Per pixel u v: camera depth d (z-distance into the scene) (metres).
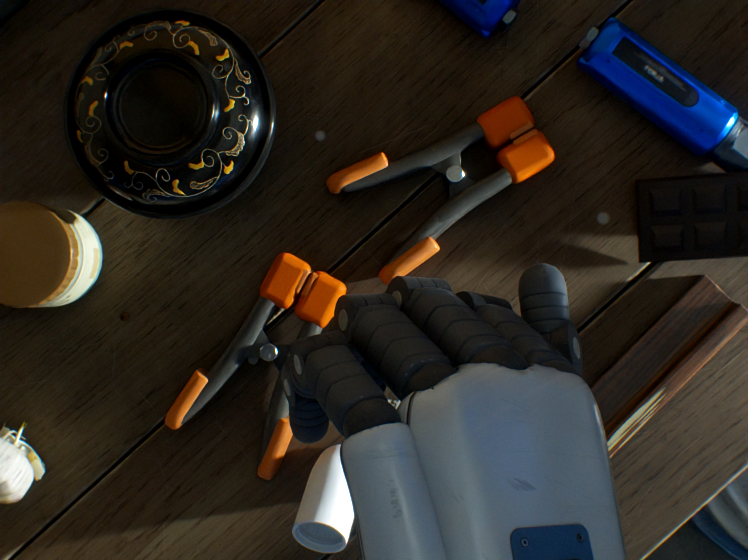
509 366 0.369
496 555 0.329
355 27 0.749
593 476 0.361
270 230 0.748
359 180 0.724
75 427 0.751
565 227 0.738
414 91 0.746
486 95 0.743
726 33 0.736
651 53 0.691
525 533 0.334
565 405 0.369
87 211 0.758
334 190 0.729
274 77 0.751
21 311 0.756
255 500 0.743
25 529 0.751
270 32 0.753
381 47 0.748
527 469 0.346
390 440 0.338
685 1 0.738
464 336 0.386
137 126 0.664
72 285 0.706
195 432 0.747
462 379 0.354
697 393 0.729
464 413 0.345
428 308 0.410
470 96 0.744
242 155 0.672
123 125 0.664
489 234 0.741
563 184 0.739
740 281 0.730
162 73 0.665
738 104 0.734
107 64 0.670
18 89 0.761
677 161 0.735
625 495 0.729
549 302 0.440
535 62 0.742
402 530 0.328
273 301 0.722
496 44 0.744
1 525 0.752
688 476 0.728
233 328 0.747
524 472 0.345
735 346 0.729
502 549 0.330
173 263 0.751
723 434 0.727
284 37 0.762
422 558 0.326
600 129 0.739
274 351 0.720
